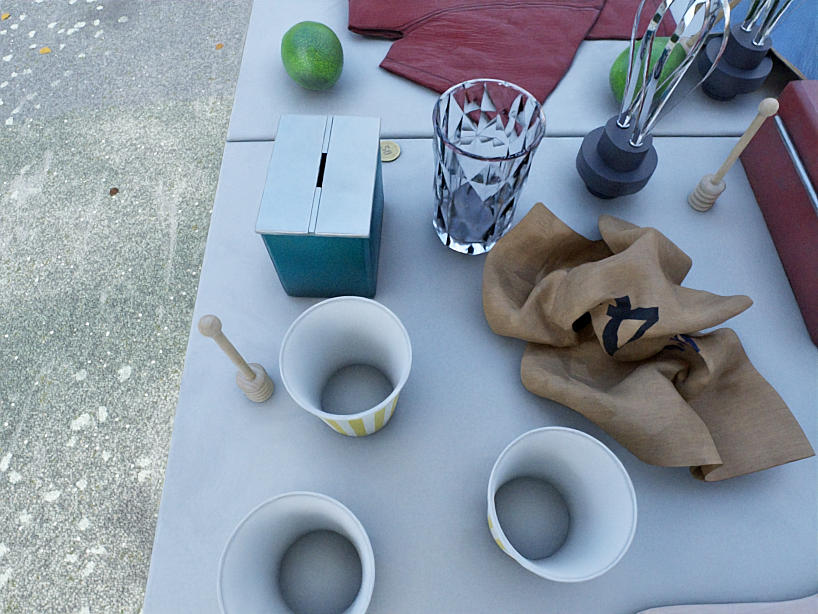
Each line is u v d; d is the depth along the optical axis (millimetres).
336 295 402
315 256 354
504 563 325
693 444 309
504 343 393
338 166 353
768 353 389
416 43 539
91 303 1237
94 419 1110
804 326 399
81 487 1047
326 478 348
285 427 364
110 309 1230
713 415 361
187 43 1663
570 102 508
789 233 413
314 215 335
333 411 364
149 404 1126
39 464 1067
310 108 503
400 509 340
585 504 310
